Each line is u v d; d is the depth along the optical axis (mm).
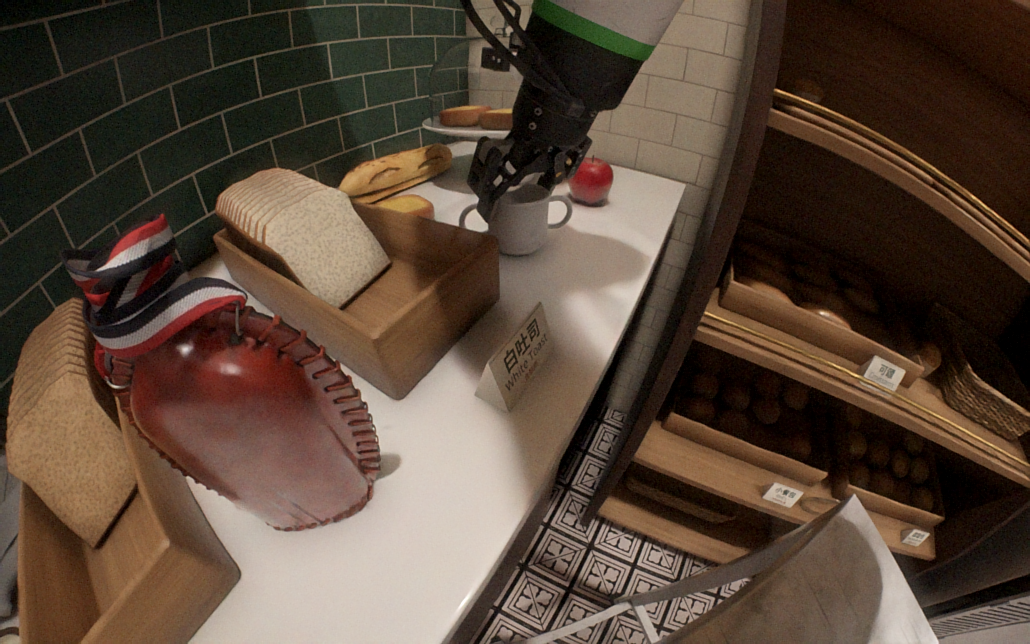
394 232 357
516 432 235
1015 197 203
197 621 97
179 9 184
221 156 375
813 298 485
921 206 393
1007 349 300
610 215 508
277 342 113
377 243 355
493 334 307
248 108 379
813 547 172
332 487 156
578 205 531
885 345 425
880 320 479
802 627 129
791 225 609
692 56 529
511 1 227
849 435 593
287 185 317
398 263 377
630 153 732
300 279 279
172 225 341
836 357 414
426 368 266
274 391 109
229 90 333
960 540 276
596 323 321
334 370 132
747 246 582
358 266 331
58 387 100
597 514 913
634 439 585
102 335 54
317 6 375
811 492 547
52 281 167
